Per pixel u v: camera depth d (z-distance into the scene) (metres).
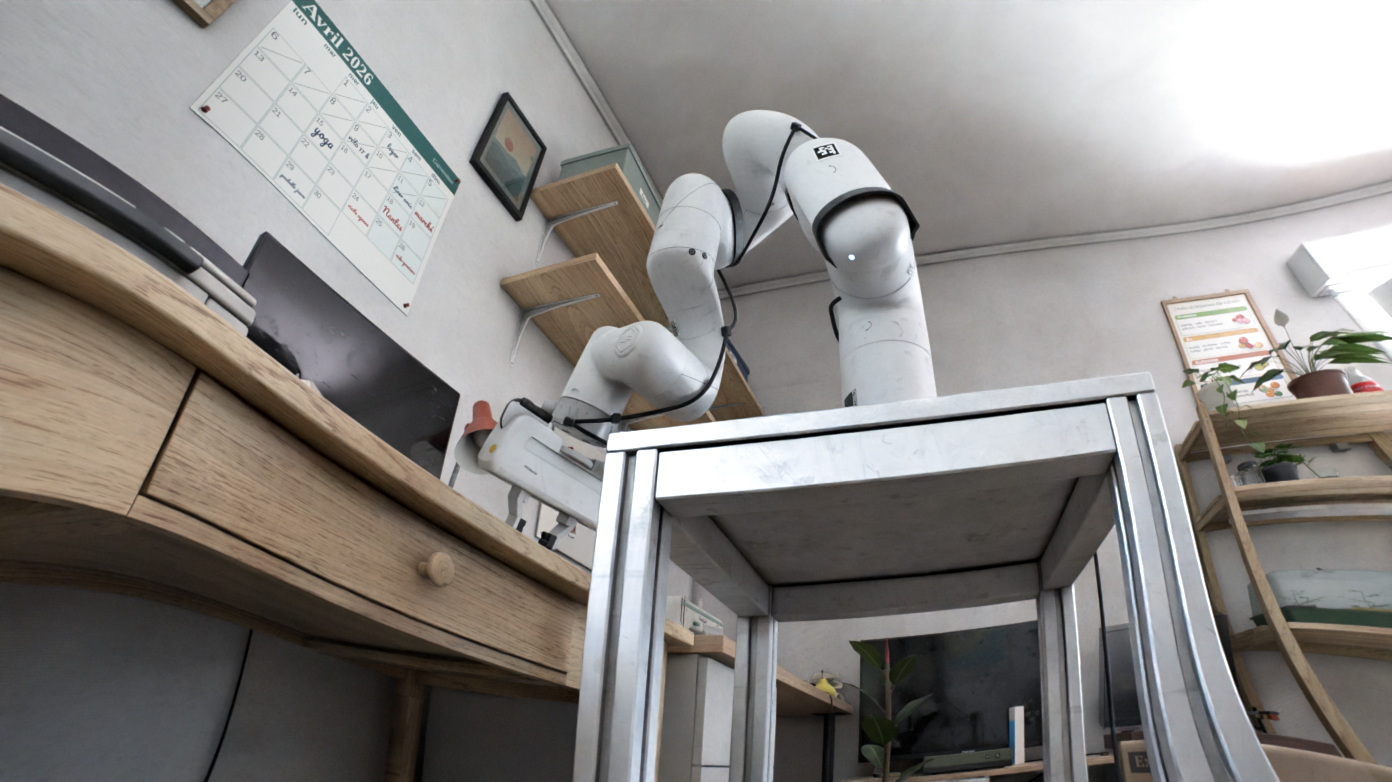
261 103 0.928
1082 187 2.410
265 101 0.935
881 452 0.416
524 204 1.744
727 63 2.131
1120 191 2.384
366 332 0.986
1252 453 1.791
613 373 0.744
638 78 2.203
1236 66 1.849
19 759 0.602
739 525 0.594
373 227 1.208
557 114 2.005
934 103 2.185
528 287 1.640
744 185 0.898
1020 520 0.565
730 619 2.456
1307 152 2.111
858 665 2.199
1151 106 2.001
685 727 0.956
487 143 1.601
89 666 0.641
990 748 1.759
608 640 0.413
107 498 0.291
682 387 0.753
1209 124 2.031
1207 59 1.833
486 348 1.558
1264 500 1.696
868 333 0.641
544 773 0.987
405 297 1.294
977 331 2.662
